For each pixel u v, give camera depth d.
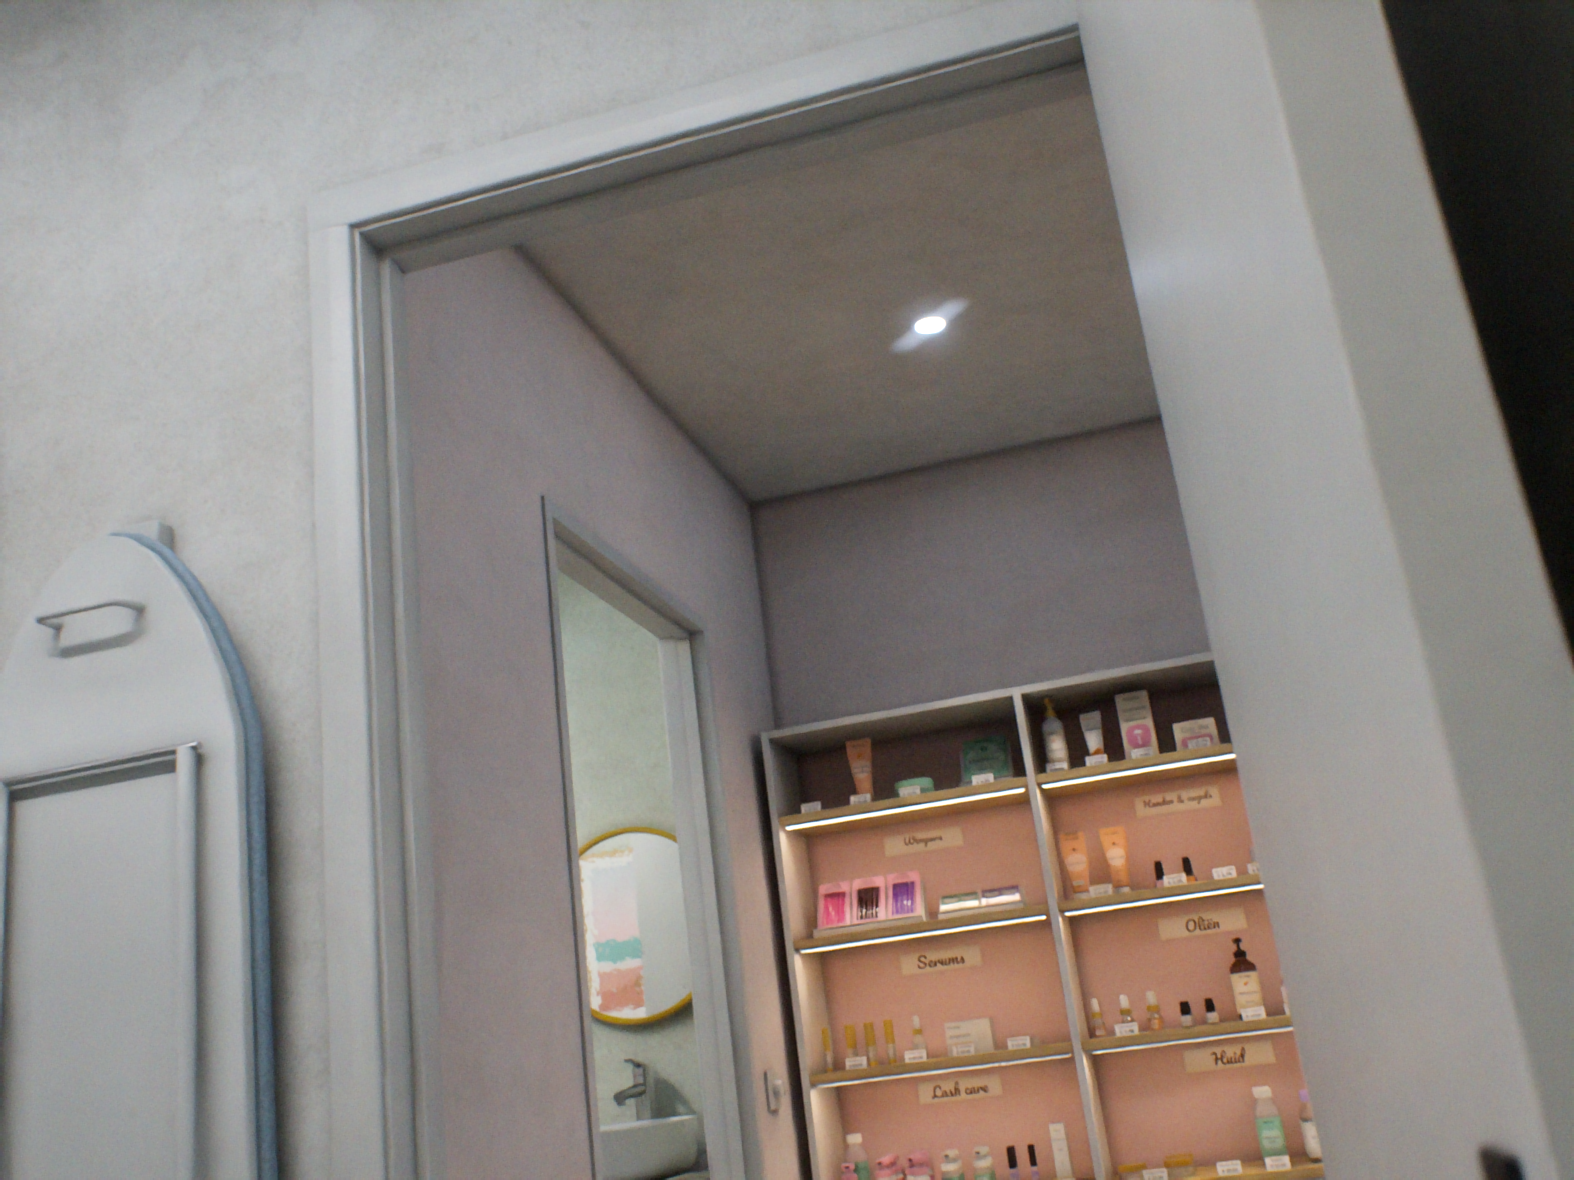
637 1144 3.264
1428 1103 0.581
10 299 1.798
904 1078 3.541
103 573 1.551
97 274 1.772
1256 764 1.071
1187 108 0.735
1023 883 3.587
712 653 3.418
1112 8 1.054
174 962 1.424
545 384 2.695
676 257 2.790
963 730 3.724
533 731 2.341
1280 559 0.712
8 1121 1.432
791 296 2.985
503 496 2.406
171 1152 1.380
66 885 1.476
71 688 1.529
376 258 1.715
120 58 1.856
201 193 1.762
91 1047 1.427
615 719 3.996
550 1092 2.150
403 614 1.587
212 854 1.441
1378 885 0.602
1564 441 0.854
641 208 1.708
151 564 1.538
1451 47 0.921
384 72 1.735
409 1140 1.418
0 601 1.680
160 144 1.800
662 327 3.043
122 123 1.826
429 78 1.715
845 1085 3.573
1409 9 1.000
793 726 3.858
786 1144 3.237
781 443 3.686
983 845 3.636
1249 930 3.423
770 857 3.565
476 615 2.219
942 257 2.909
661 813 3.891
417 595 1.652
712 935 3.161
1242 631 0.980
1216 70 0.614
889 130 1.601
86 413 1.719
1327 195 0.481
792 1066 3.401
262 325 1.685
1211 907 3.458
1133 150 1.109
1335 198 0.480
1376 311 0.467
